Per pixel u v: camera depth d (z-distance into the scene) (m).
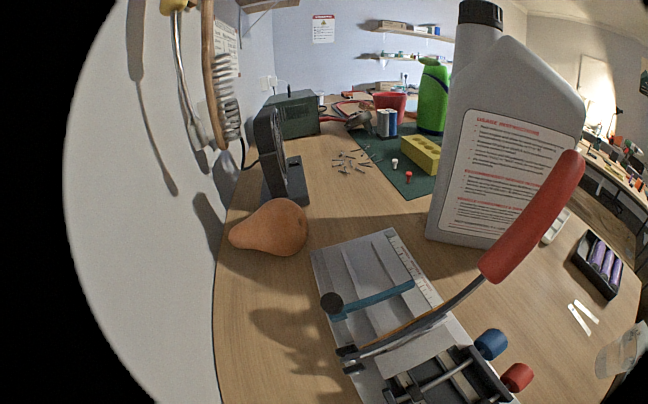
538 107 0.116
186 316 0.086
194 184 0.183
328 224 0.260
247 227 0.188
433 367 0.098
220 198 0.259
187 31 0.127
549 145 0.128
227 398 0.051
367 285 0.177
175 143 0.144
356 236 0.244
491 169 0.161
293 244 0.188
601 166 0.641
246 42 0.472
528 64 0.103
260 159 0.227
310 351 0.121
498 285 0.173
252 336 0.120
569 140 0.116
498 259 0.087
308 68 1.586
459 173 0.174
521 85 0.114
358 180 0.349
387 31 1.570
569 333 0.093
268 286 0.173
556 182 0.082
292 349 0.119
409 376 0.093
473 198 0.183
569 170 0.078
